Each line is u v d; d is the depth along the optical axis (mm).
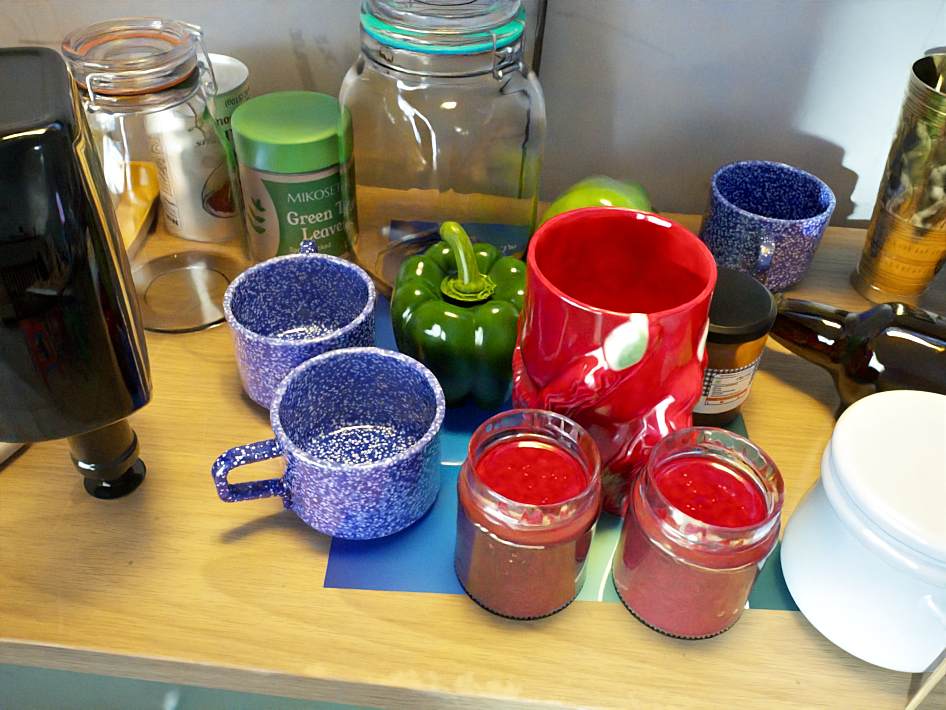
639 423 407
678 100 642
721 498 380
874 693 382
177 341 548
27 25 657
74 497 450
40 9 648
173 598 406
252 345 460
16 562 418
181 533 435
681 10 598
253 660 384
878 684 386
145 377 352
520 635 398
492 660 388
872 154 654
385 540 436
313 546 432
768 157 665
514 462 392
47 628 392
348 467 388
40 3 644
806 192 621
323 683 382
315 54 648
